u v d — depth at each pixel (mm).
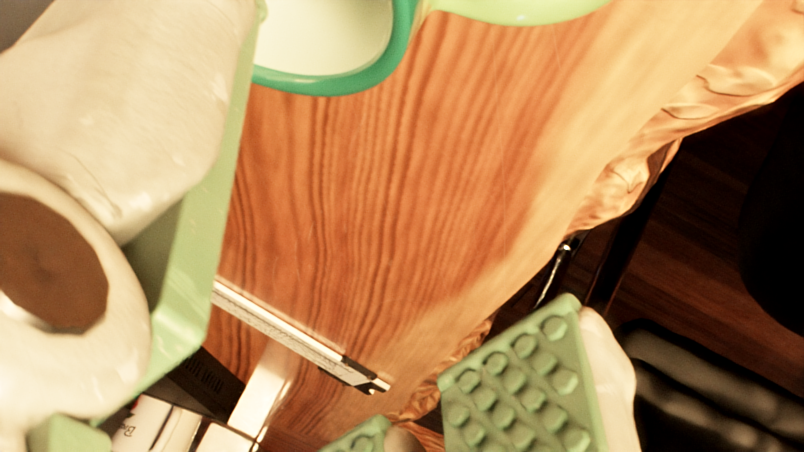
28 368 51
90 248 57
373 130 467
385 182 510
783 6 302
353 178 521
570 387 114
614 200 445
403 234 558
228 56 81
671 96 358
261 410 1153
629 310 2375
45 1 356
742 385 1514
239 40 85
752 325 2193
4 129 65
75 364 53
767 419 1525
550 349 119
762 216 1024
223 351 973
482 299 595
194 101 74
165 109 71
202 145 72
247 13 87
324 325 767
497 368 123
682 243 2005
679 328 2352
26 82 70
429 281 603
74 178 62
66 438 51
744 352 2326
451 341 683
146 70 73
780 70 331
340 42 226
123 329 57
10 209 54
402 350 744
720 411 1506
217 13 83
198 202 70
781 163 947
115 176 64
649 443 1545
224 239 685
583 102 383
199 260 67
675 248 2033
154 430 1176
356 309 703
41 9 363
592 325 120
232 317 852
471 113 421
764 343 2245
